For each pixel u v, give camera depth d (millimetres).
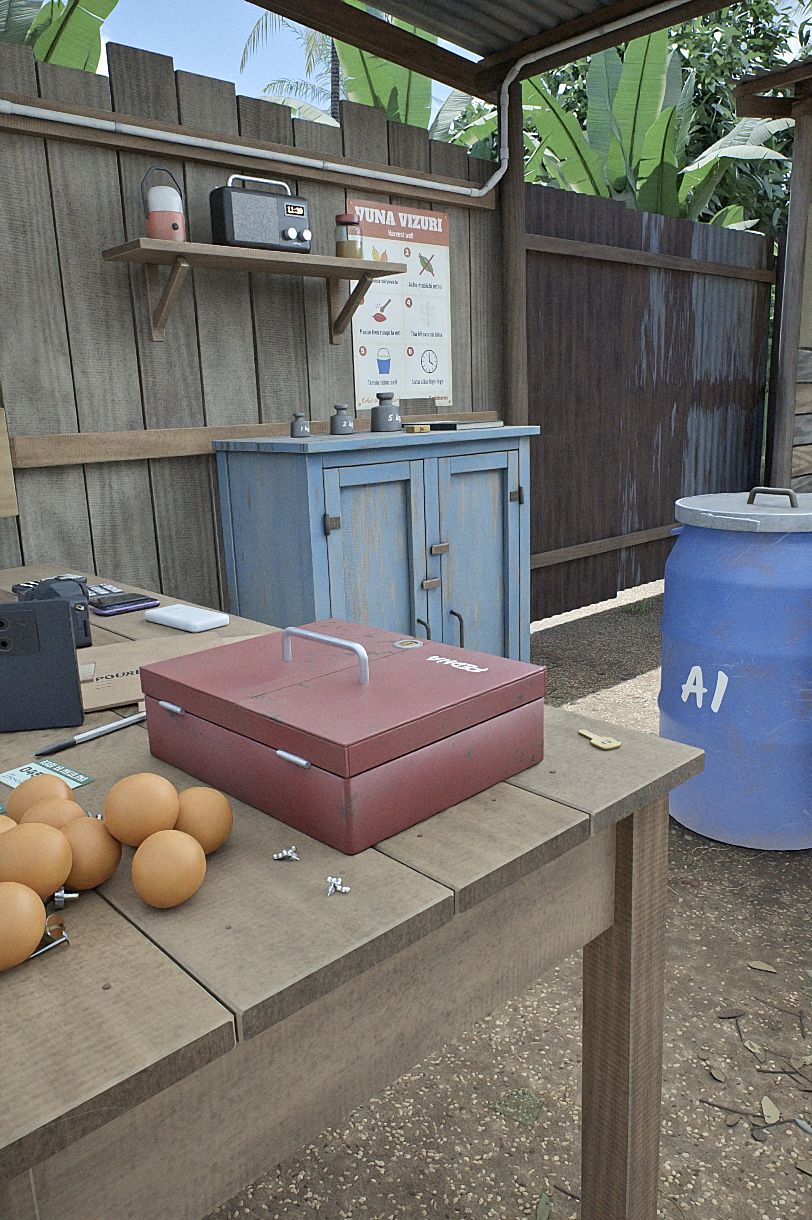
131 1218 525
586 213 3985
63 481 2134
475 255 2948
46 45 5626
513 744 777
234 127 2296
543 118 11183
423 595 2364
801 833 2101
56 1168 486
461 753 727
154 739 847
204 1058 483
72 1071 455
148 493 2287
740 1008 1593
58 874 570
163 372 2265
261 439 2259
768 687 2017
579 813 713
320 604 2130
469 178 2880
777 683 2009
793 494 2096
